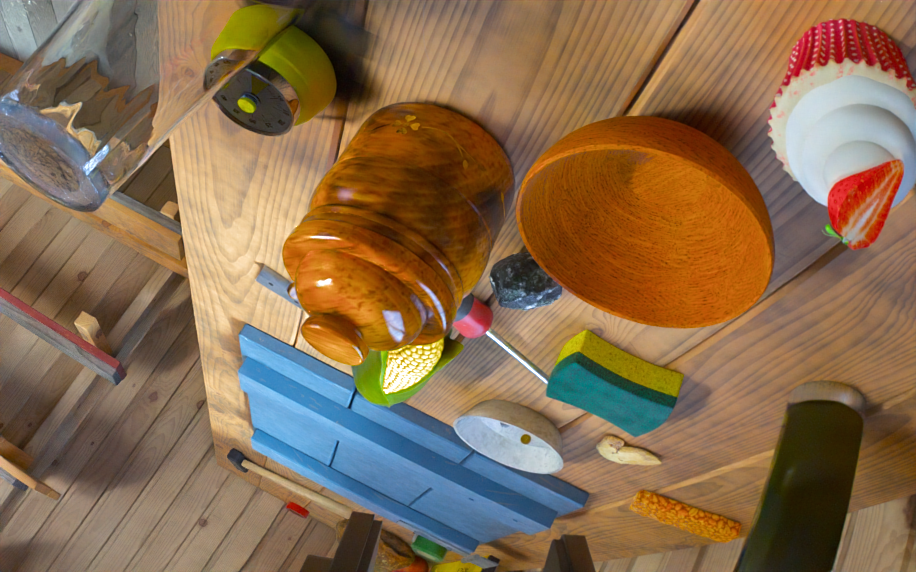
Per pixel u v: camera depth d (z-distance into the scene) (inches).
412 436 29.18
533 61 11.36
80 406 77.94
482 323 18.32
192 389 78.60
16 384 79.21
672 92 9.91
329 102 15.03
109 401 78.15
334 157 17.50
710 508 20.49
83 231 88.08
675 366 15.74
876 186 5.91
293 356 29.85
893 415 11.16
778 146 7.67
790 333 12.05
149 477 74.14
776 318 12.05
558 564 4.91
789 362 12.69
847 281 9.94
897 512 13.17
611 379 16.19
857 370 11.23
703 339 14.21
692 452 18.39
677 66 9.46
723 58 8.74
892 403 11.01
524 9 10.57
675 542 24.76
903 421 11.01
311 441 39.45
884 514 13.78
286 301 26.45
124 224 78.66
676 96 9.92
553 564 5.09
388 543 54.97
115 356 80.07
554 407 21.35
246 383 32.88
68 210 85.24
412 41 12.70
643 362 16.25
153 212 75.03
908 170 5.78
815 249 10.04
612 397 16.57
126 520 72.25
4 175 88.08
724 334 13.63
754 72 8.51
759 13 7.70
